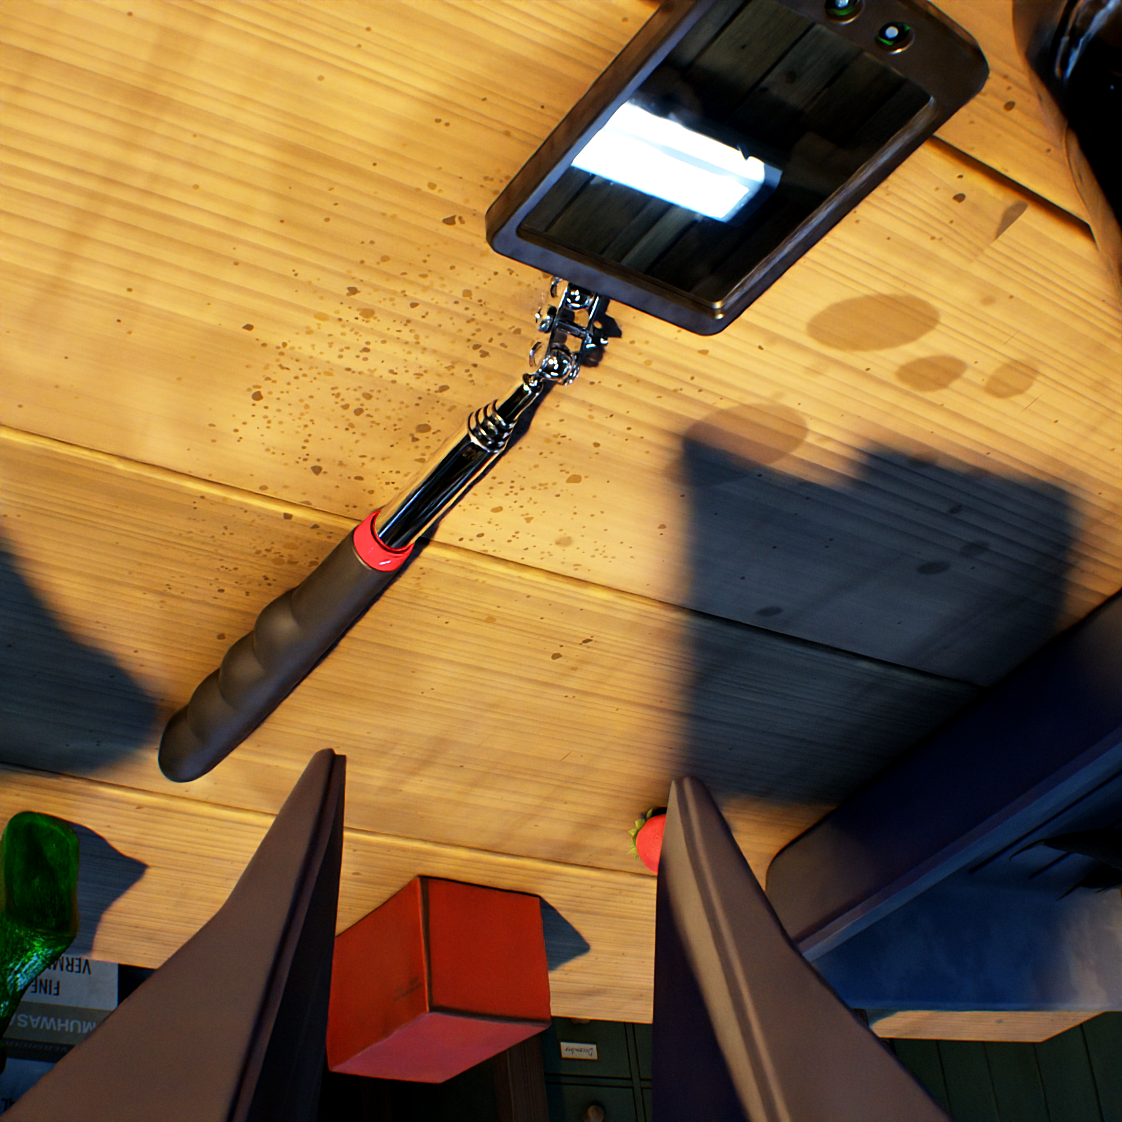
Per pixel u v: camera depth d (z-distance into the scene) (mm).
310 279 279
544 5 233
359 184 261
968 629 414
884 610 400
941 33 228
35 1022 1773
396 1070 533
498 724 429
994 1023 770
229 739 387
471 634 388
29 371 289
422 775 450
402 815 472
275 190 259
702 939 123
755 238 269
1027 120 263
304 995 119
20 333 279
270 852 123
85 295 274
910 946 550
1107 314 310
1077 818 535
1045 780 394
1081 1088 2326
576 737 441
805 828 515
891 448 342
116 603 359
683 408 322
